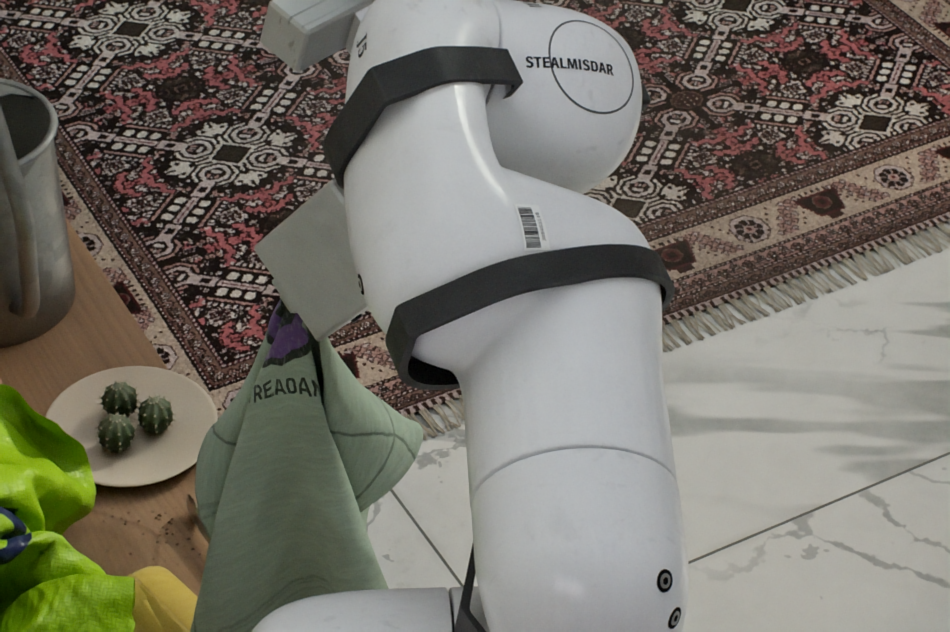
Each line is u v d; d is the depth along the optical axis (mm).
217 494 1165
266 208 3081
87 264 1731
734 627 2513
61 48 3377
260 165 3160
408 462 1164
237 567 1161
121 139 3197
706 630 2508
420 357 821
